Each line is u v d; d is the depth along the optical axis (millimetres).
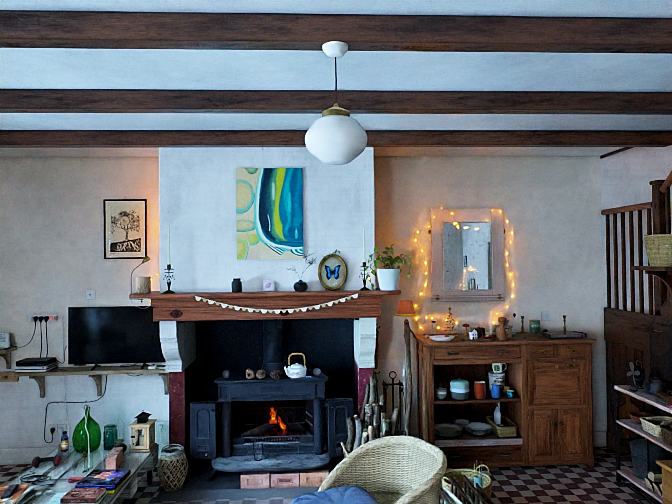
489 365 4973
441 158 5022
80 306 4830
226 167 4223
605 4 2014
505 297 5030
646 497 3960
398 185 4997
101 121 3626
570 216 5076
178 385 4421
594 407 5056
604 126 3929
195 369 4838
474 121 3740
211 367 4872
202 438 4366
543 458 4523
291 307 4168
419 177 5008
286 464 4252
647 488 3913
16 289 4804
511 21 2095
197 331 4870
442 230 4972
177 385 4420
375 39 2066
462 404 4954
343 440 4405
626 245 5099
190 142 3885
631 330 4633
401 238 4990
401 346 4972
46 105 2918
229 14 2039
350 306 4192
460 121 3736
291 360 4913
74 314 4699
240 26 2040
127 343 4718
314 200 4254
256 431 4519
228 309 4144
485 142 3997
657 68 2714
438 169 5019
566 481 4275
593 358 5064
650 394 4009
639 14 2101
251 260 4221
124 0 1940
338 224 4261
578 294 5067
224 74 2730
